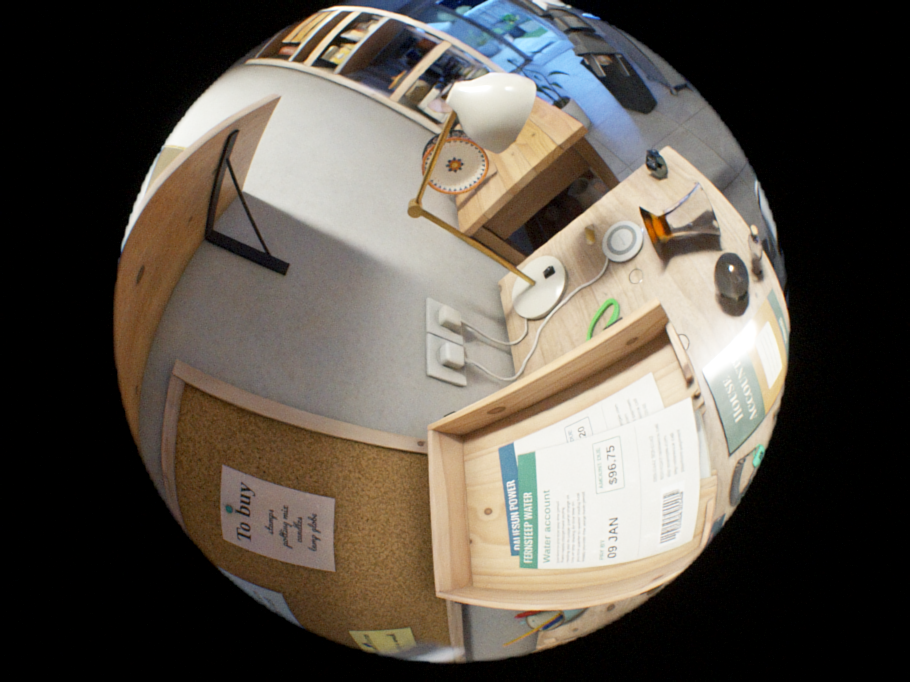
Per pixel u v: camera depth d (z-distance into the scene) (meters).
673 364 0.221
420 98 1.199
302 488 0.273
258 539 0.194
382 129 0.957
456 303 0.667
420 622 0.226
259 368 0.323
